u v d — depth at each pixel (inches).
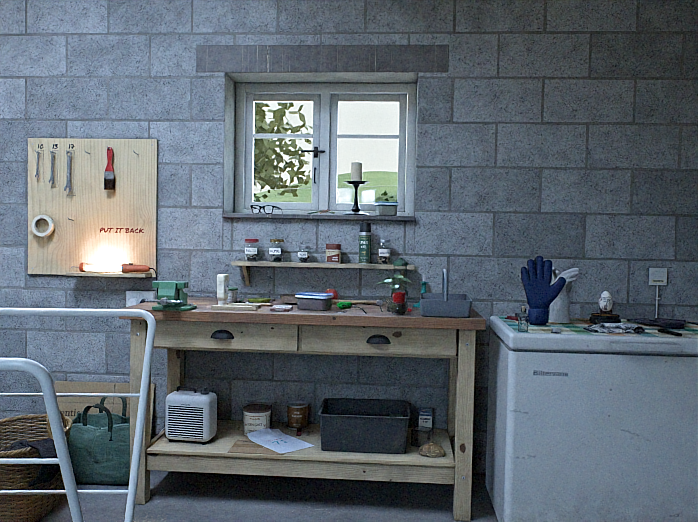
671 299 130.99
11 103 139.61
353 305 126.94
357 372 136.29
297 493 123.47
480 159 132.75
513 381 102.34
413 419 135.69
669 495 101.11
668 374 100.46
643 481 101.33
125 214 137.81
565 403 101.78
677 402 100.51
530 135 131.86
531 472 102.56
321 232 135.72
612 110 130.53
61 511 113.50
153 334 53.33
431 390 135.21
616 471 101.58
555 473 102.28
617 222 131.23
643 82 129.89
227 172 140.00
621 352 101.45
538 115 131.60
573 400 101.67
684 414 100.50
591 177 131.29
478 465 135.07
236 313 112.60
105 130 138.33
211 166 136.92
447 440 125.61
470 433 112.13
